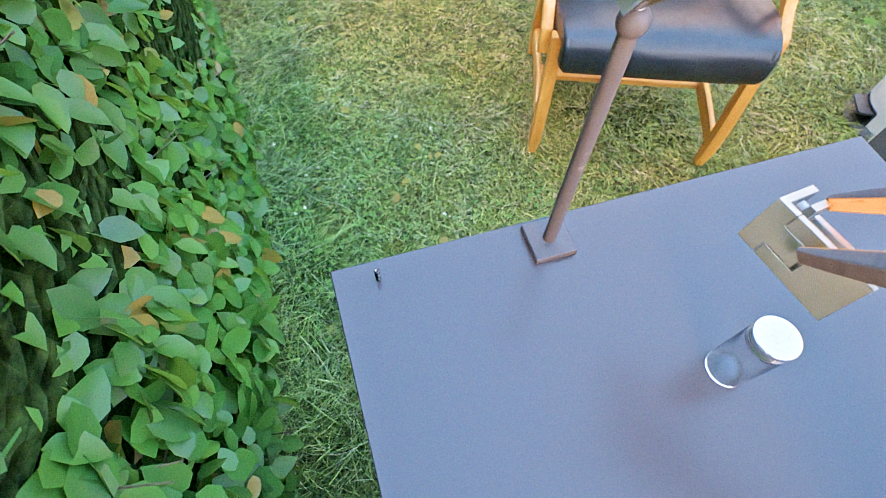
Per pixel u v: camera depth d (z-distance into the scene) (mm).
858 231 711
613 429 590
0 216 437
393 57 1938
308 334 1365
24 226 468
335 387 1337
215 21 1557
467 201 1609
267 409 777
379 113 1799
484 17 2039
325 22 2033
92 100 596
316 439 1243
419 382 621
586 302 667
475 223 1576
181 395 556
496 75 1882
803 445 578
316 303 1408
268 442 794
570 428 592
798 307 658
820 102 1793
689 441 582
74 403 460
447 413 603
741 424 590
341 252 1523
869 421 589
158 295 617
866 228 713
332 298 1444
